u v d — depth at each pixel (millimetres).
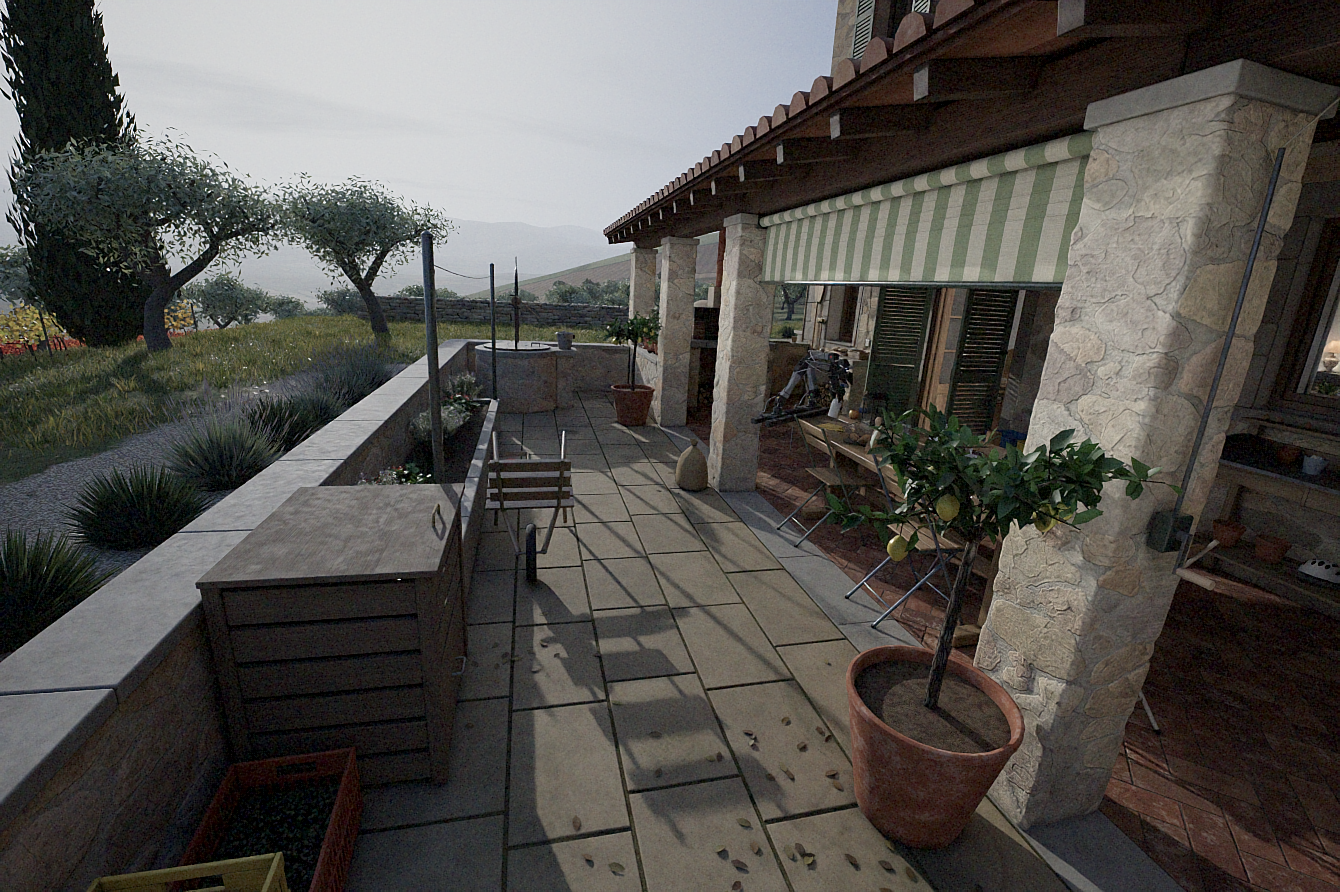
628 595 3186
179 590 1616
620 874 1651
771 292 4542
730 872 1675
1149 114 1438
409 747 1848
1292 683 2678
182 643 1509
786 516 4469
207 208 10696
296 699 1714
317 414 6276
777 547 3907
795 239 3879
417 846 1692
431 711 1822
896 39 1785
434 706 1819
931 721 1755
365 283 15845
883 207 2911
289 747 1749
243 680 1656
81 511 3256
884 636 2931
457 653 2327
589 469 5329
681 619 2984
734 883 1636
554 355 7597
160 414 6051
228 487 4306
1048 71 1794
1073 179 1868
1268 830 1869
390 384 4875
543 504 3549
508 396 7315
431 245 2226
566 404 7897
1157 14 1283
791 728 2265
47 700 1168
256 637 1630
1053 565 1750
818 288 9515
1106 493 1575
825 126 2575
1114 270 1548
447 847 1696
